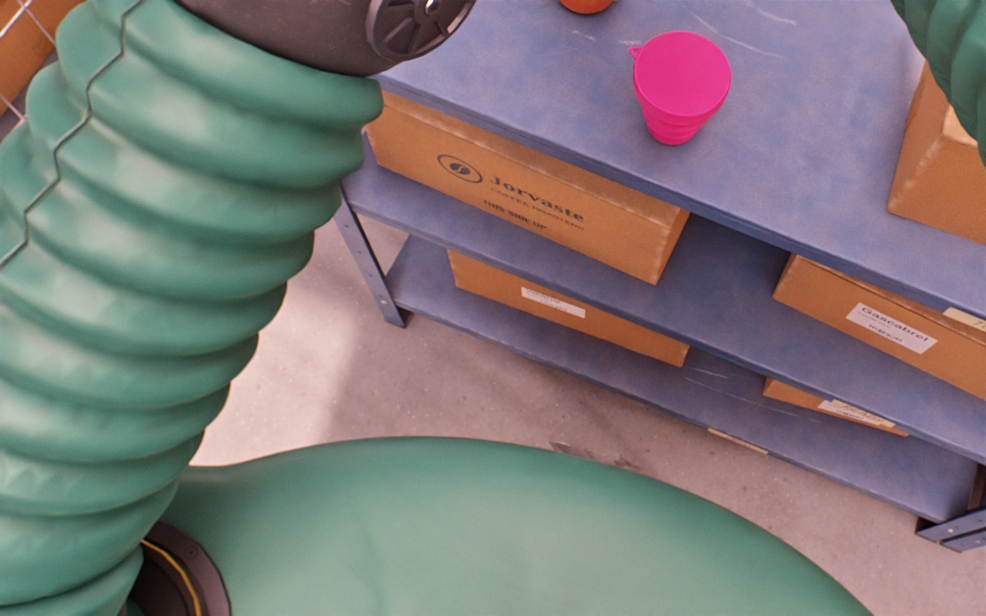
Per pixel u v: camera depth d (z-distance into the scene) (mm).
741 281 1325
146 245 286
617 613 524
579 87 958
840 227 939
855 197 954
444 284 1667
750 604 536
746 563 546
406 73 936
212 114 277
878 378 1300
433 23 299
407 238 1689
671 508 554
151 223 284
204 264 295
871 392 1290
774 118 976
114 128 277
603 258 1292
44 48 1687
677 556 541
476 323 1648
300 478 531
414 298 1650
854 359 1305
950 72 264
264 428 1674
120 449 310
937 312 1178
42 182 284
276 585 506
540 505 541
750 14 1022
